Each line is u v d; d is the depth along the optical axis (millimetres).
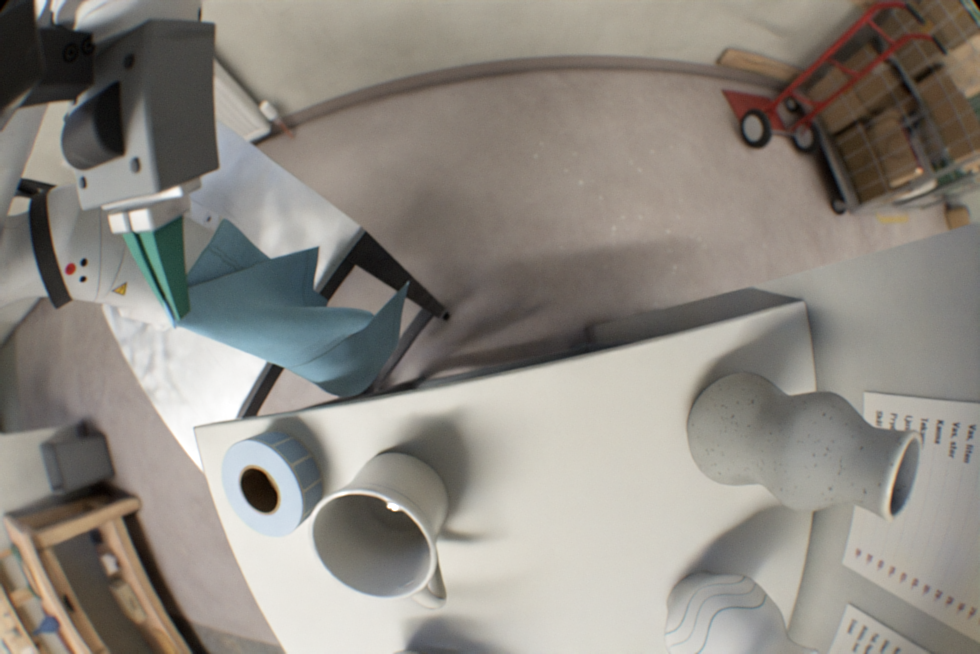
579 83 1223
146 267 109
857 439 101
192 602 1083
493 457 259
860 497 88
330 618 249
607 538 255
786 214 1194
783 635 126
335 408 261
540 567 254
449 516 256
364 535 227
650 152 1204
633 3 827
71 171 629
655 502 256
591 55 1140
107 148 58
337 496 176
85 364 1157
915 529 101
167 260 112
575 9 876
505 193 1192
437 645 248
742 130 1185
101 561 739
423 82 1189
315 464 253
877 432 92
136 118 61
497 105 1215
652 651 245
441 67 1122
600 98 1219
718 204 1194
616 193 1193
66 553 611
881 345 172
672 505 256
